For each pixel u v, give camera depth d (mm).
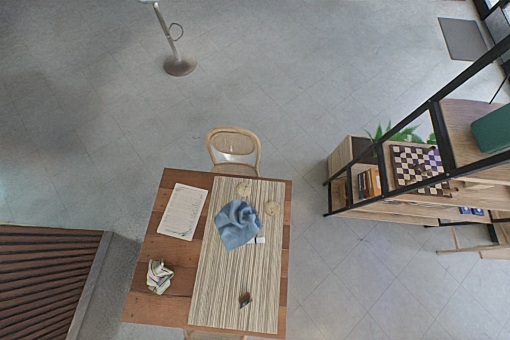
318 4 2911
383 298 1614
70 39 2543
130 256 1678
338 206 1709
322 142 2106
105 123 2123
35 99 2209
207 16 2760
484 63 582
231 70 2426
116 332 1494
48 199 1828
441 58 2584
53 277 1254
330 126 2178
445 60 2573
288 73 2431
